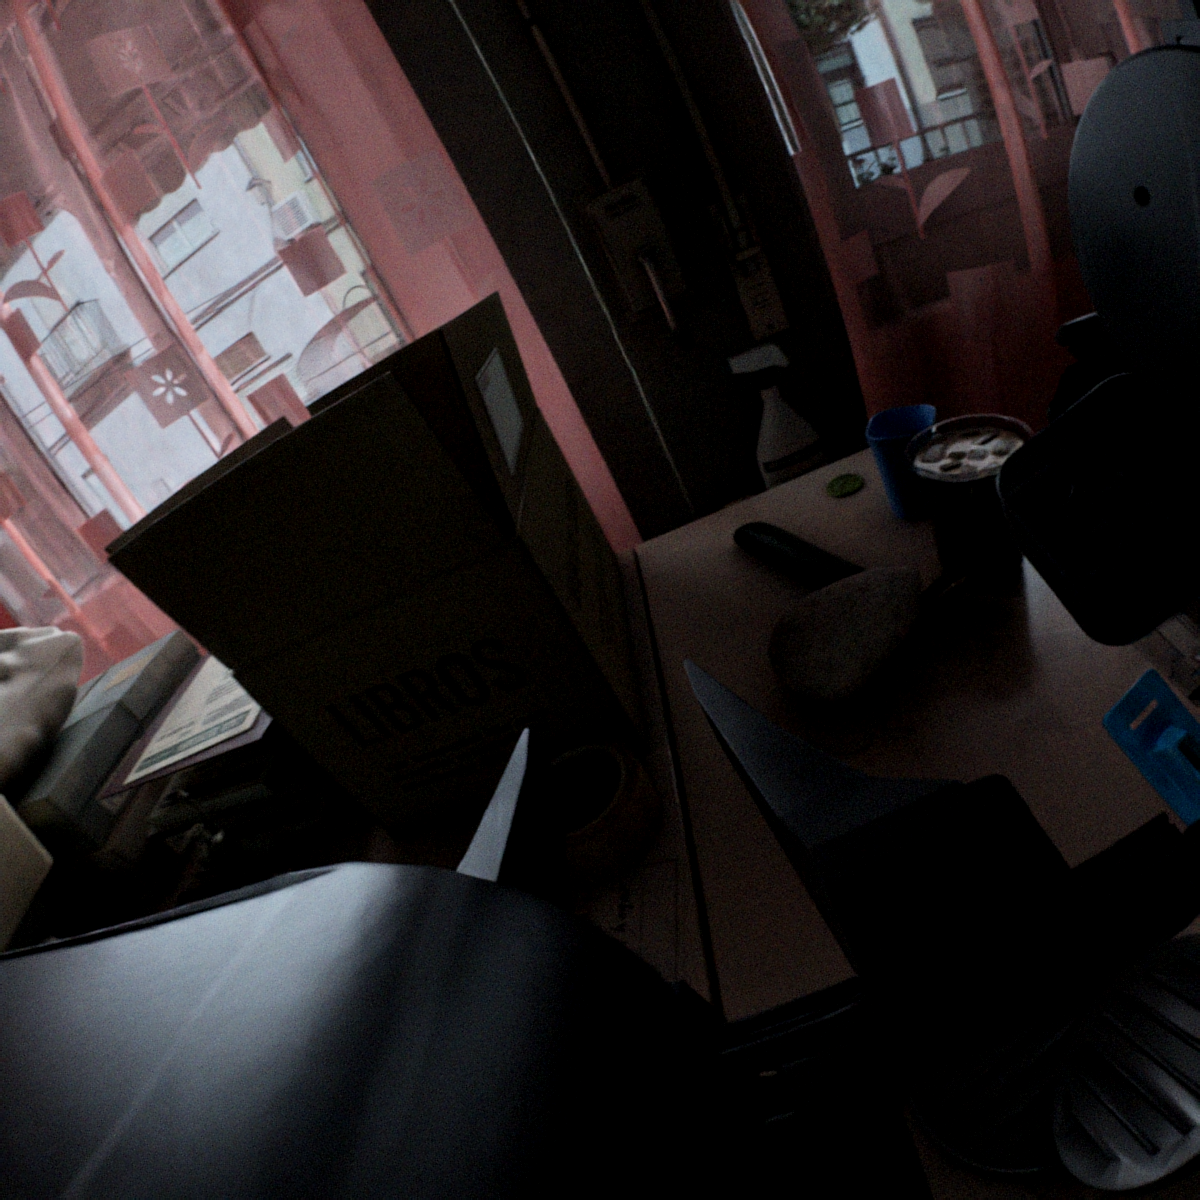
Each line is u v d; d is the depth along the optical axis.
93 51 0.460
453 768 0.480
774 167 0.757
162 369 0.751
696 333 0.883
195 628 0.390
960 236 0.829
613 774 0.465
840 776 0.093
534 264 0.826
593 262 0.826
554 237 0.807
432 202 0.621
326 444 0.318
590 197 0.776
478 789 0.493
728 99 0.709
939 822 0.066
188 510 0.331
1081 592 0.104
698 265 0.831
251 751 0.592
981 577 0.439
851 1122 0.054
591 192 0.772
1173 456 0.097
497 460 0.373
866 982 0.061
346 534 0.358
